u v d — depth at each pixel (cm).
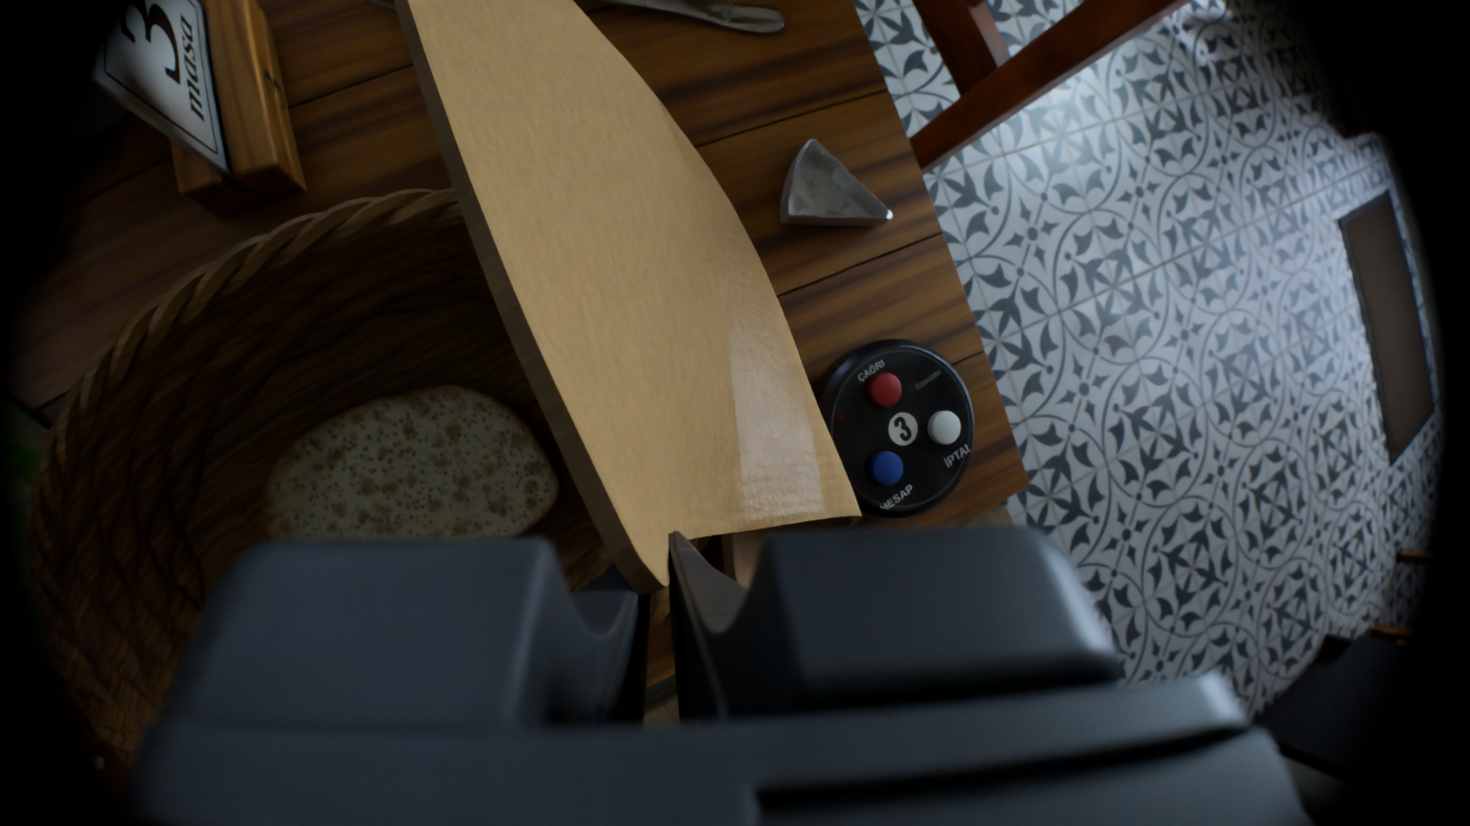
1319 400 146.0
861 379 28.5
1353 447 150.7
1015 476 33.5
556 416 10.0
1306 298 144.5
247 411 24.0
